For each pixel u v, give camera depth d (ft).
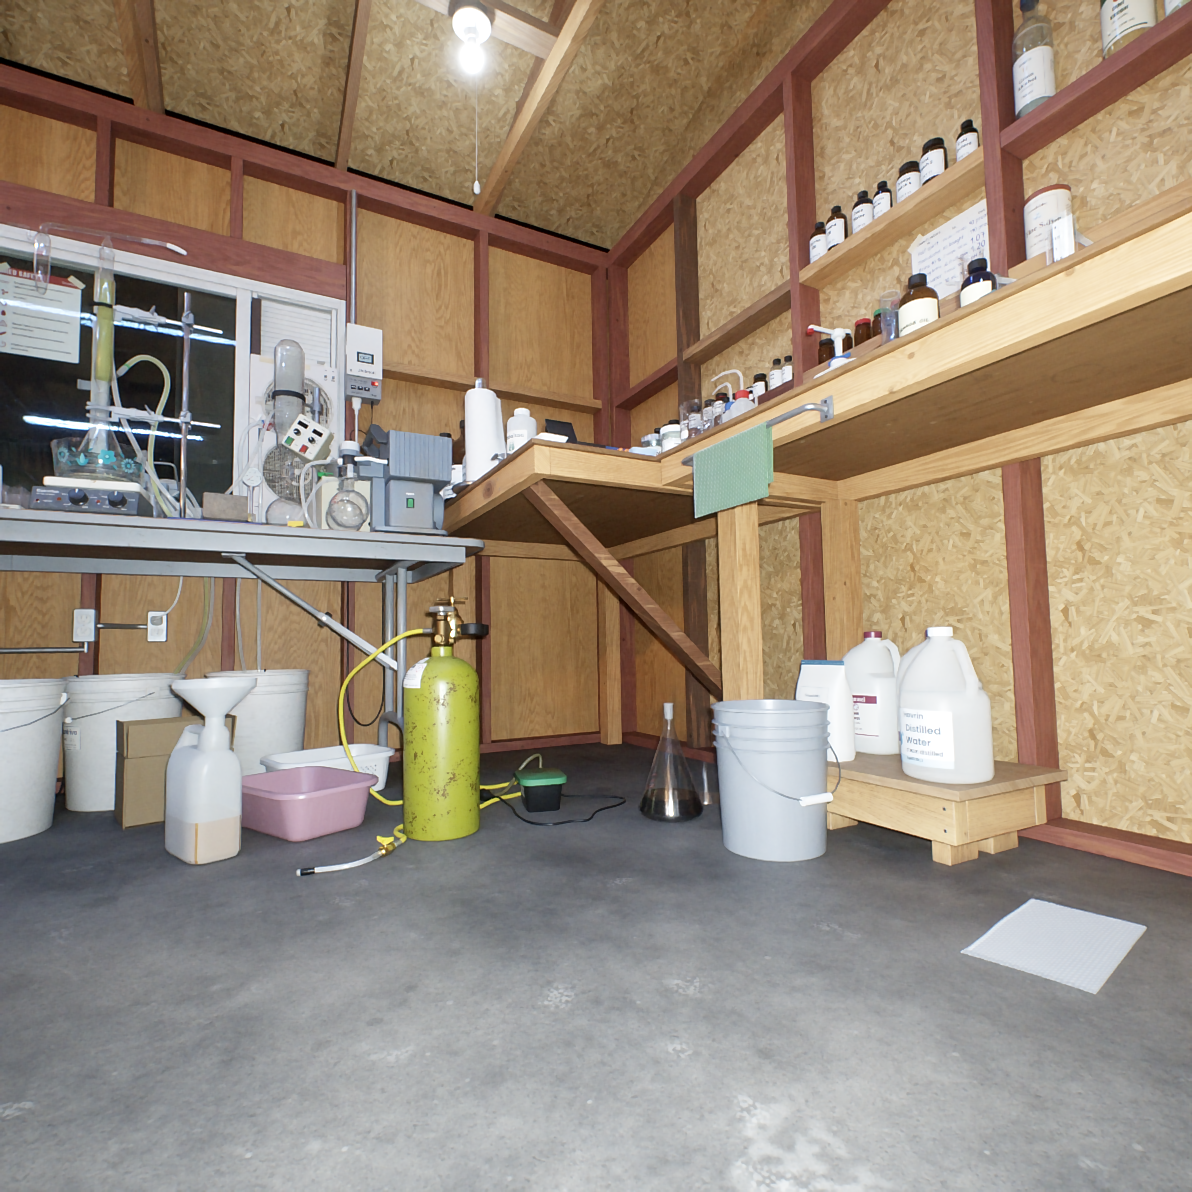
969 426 4.463
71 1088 2.096
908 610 5.747
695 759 7.957
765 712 4.173
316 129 8.170
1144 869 3.913
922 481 5.154
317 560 6.944
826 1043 2.265
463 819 4.805
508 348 9.570
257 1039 2.345
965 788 3.828
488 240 9.397
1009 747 4.968
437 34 7.400
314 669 8.050
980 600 5.183
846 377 3.538
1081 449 4.568
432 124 8.320
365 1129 1.894
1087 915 3.259
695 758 7.960
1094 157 4.525
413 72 7.728
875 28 6.149
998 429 4.537
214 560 6.814
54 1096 2.059
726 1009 2.486
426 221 8.958
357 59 7.259
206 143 7.596
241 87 7.610
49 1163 1.788
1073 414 4.213
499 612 9.241
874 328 6.107
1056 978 2.659
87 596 6.796
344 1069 2.168
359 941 3.123
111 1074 2.163
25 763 4.992
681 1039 2.302
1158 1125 1.858
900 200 5.617
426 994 2.632
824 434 4.581
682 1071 2.129
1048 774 4.202
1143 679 4.232
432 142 8.534
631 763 7.758
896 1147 1.793
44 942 3.170
